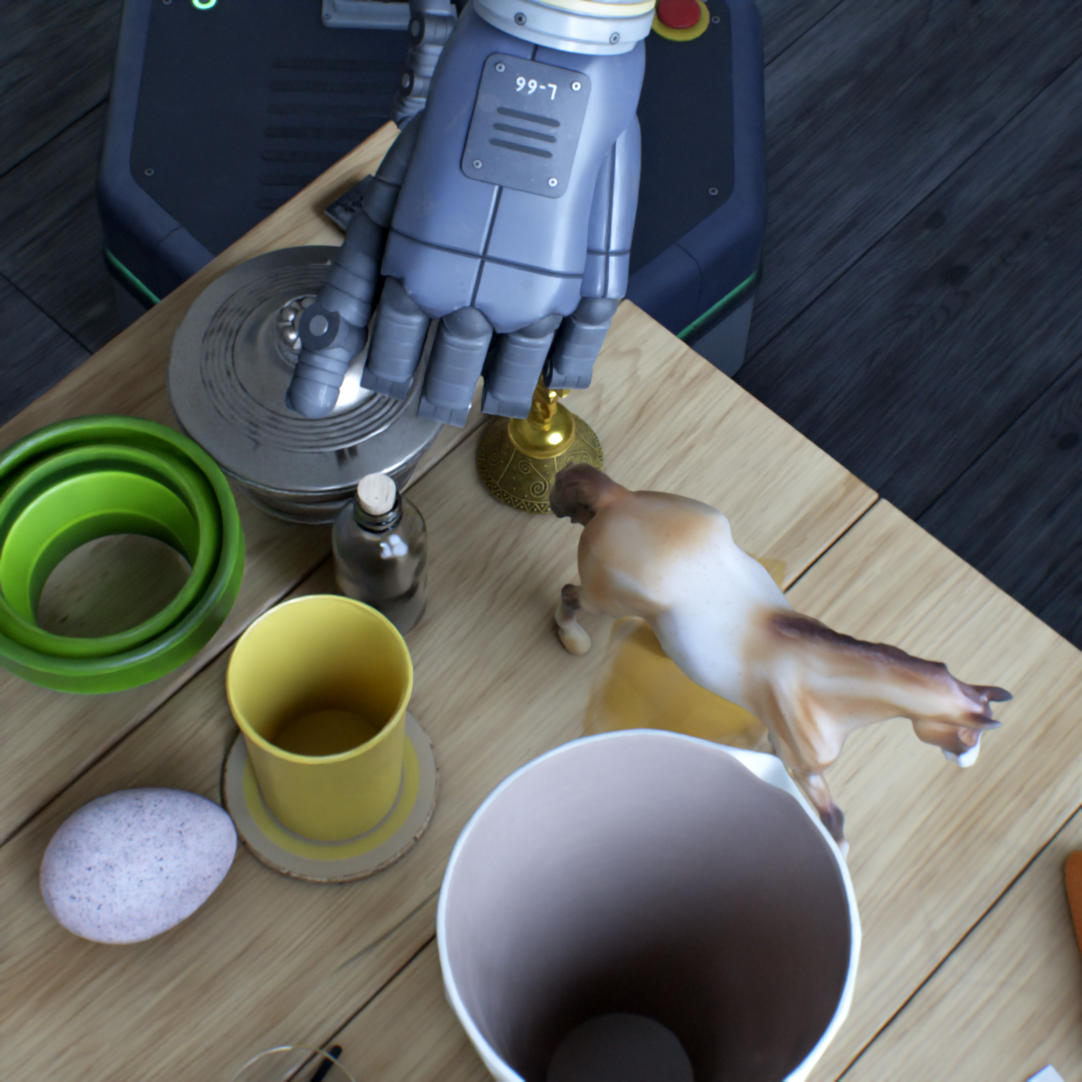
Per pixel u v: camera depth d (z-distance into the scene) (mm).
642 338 1164
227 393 1057
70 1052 979
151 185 1813
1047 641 1086
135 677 1007
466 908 836
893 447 2002
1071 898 1015
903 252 2105
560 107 776
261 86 1864
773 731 959
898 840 1035
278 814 1012
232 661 954
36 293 2060
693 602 956
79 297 2059
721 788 861
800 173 2147
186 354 1073
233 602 1031
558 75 774
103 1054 979
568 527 1110
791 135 2168
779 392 2027
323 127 1843
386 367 816
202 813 984
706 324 1869
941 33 2234
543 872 886
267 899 1014
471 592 1091
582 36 764
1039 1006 999
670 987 959
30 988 992
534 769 840
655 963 951
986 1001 999
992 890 1024
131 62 1875
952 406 2024
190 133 1839
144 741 1050
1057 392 2034
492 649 1077
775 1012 877
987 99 2195
